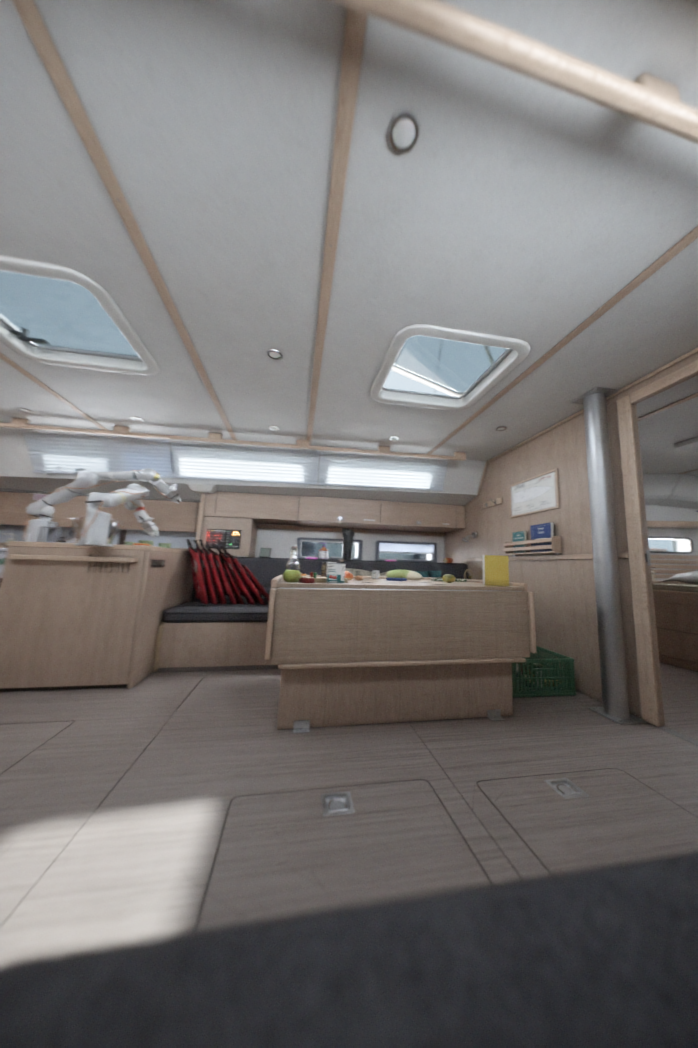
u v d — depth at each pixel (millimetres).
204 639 1878
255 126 655
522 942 237
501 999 204
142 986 208
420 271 966
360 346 1303
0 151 706
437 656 1293
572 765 1038
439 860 688
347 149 684
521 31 532
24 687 1494
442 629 1312
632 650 1429
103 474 1917
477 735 1210
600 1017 197
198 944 236
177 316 1161
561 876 304
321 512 2707
